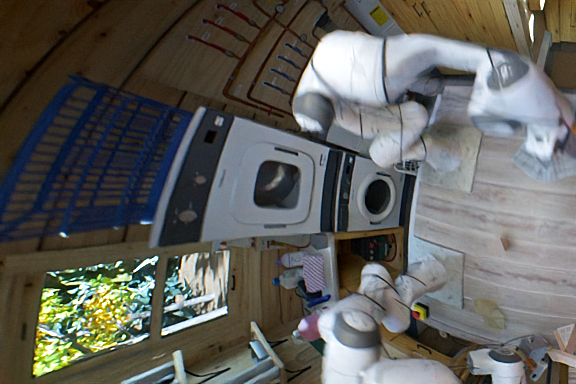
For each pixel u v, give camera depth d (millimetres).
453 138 840
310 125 164
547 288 707
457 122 885
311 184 534
